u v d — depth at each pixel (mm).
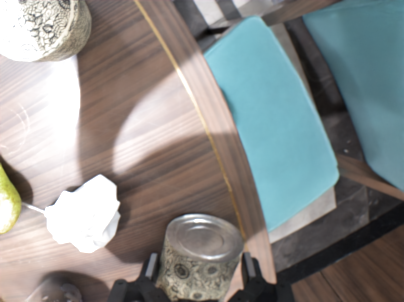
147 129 228
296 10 245
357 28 143
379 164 182
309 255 629
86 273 285
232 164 196
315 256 602
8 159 298
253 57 356
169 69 209
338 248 530
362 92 177
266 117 360
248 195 192
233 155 195
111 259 267
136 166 239
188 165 216
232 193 199
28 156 287
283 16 281
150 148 230
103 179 246
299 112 327
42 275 313
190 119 209
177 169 221
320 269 539
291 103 333
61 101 259
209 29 720
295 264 660
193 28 759
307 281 552
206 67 194
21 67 270
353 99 206
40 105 269
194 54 197
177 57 204
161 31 206
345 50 181
